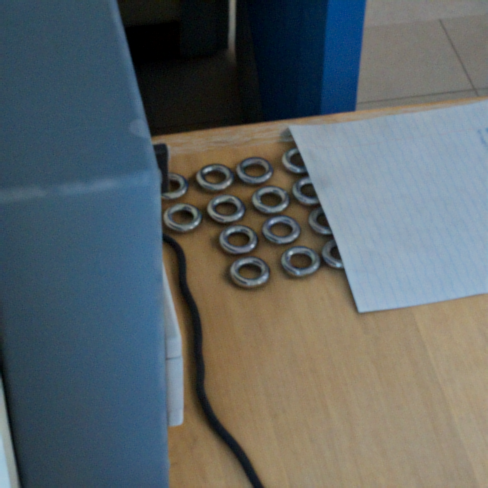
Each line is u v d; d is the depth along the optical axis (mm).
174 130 2610
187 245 1162
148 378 767
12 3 753
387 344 1094
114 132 684
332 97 1567
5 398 799
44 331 724
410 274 1143
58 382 754
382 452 1024
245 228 1165
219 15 2713
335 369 1076
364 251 1151
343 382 1068
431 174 1223
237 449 1016
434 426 1041
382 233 1171
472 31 2830
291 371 1074
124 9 2658
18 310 709
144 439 805
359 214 1182
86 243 686
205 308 1115
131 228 685
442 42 2804
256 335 1098
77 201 665
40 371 745
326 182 1204
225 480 1005
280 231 1174
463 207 1197
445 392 1063
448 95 2693
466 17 2861
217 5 2696
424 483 1007
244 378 1069
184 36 2716
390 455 1023
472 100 1293
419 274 1143
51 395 761
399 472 1013
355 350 1089
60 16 745
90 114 693
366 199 1198
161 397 782
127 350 747
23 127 685
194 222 1168
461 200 1202
